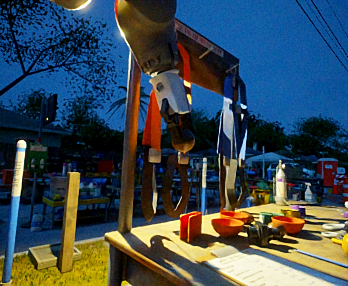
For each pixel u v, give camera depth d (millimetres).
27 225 3642
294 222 950
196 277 512
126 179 829
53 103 6046
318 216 1291
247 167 23288
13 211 1490
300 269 569
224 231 784
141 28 475
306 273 548
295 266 586
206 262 586
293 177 9465
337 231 976
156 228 896
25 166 10426
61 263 1938
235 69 1262
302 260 639
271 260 618
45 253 2206
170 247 694
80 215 4075
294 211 1145
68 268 1958
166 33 494
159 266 570
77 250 2257
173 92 497
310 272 555
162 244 717
